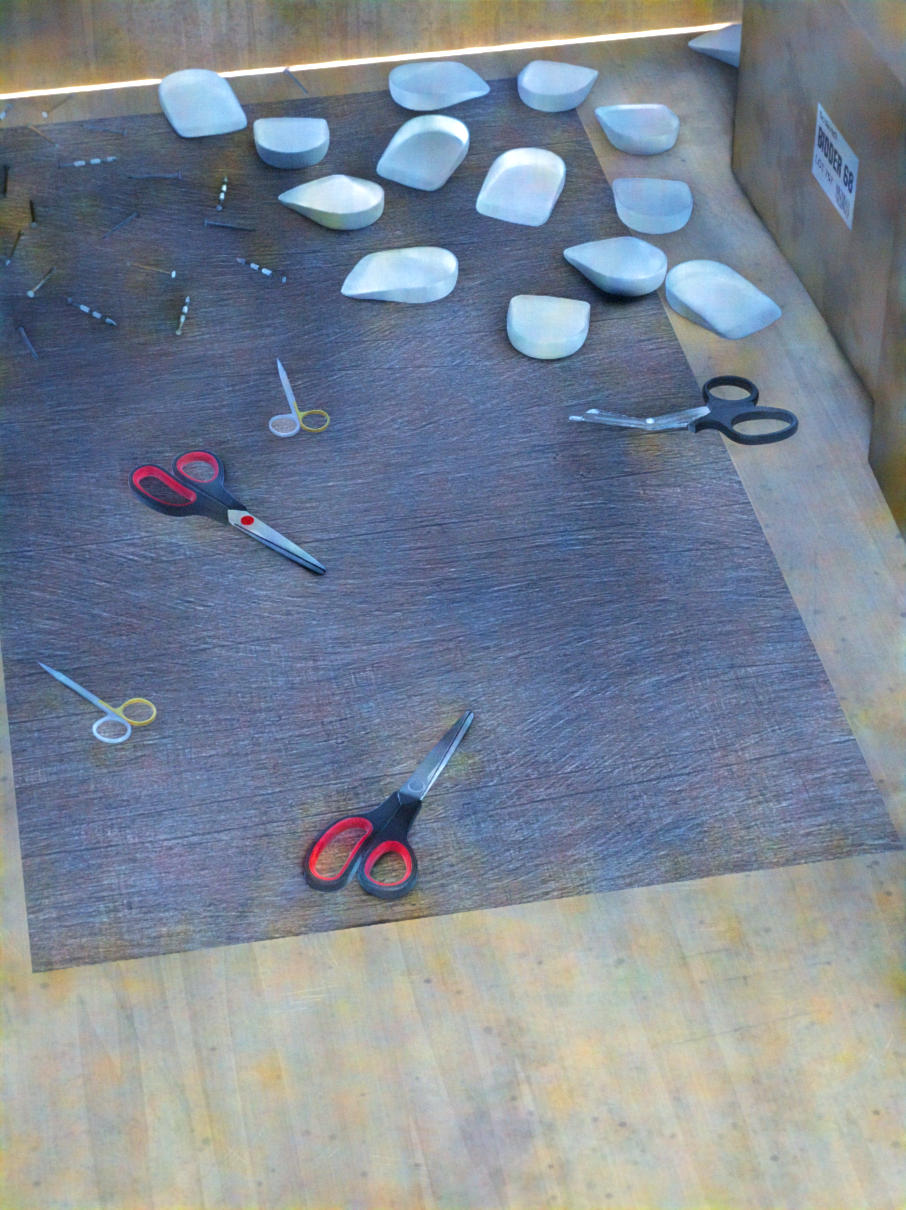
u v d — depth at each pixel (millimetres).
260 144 2648
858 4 2275
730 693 2068
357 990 1842
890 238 2254
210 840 1951
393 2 2783
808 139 2413
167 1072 1788
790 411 2345
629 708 2055
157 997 1838
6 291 2492
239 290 2492
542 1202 1706
